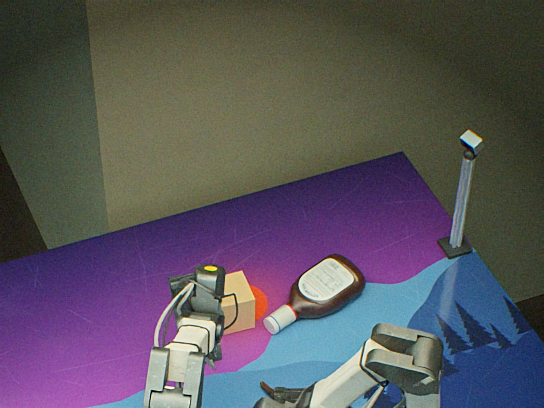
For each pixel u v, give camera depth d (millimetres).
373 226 3181
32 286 3063
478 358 2927
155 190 3253
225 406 2846
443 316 3003
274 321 2943
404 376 2324
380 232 3168
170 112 3097
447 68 3326
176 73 3023
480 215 3783
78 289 3057
